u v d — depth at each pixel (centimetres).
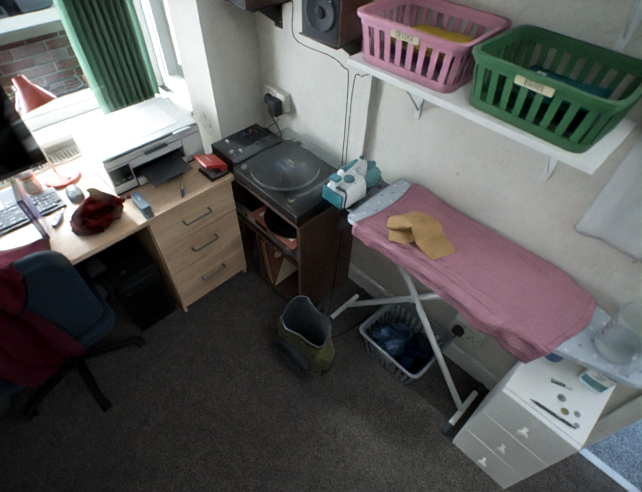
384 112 148.3
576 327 111.9
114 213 151.6
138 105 179.7
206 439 171.2
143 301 190.1
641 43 85.8
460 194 142.3
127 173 161.8
